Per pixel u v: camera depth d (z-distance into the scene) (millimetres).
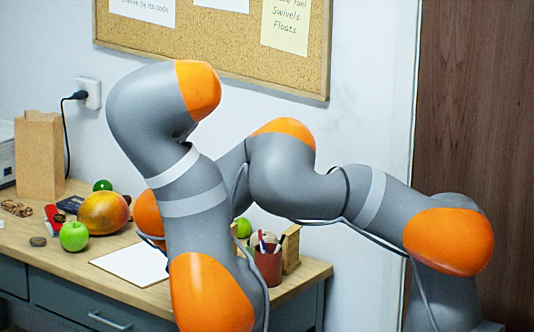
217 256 2569
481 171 3268
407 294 3509
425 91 3306
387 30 3323
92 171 4120
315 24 3432
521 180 3205
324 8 3394
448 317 3003
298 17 3458
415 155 3376
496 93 3183
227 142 3748
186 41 3718
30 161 3950
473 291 3056
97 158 4090
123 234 3765
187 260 2570
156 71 2524
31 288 3690
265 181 2830
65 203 3915
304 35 3462
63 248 3666
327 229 3612
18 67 4204
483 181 3272
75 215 3882
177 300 2581
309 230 3652
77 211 3870
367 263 3560
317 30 3434
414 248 2915
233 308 2572
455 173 3316
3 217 3854
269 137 2883
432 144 3335
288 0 3463
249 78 3607
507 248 3281
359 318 3628
